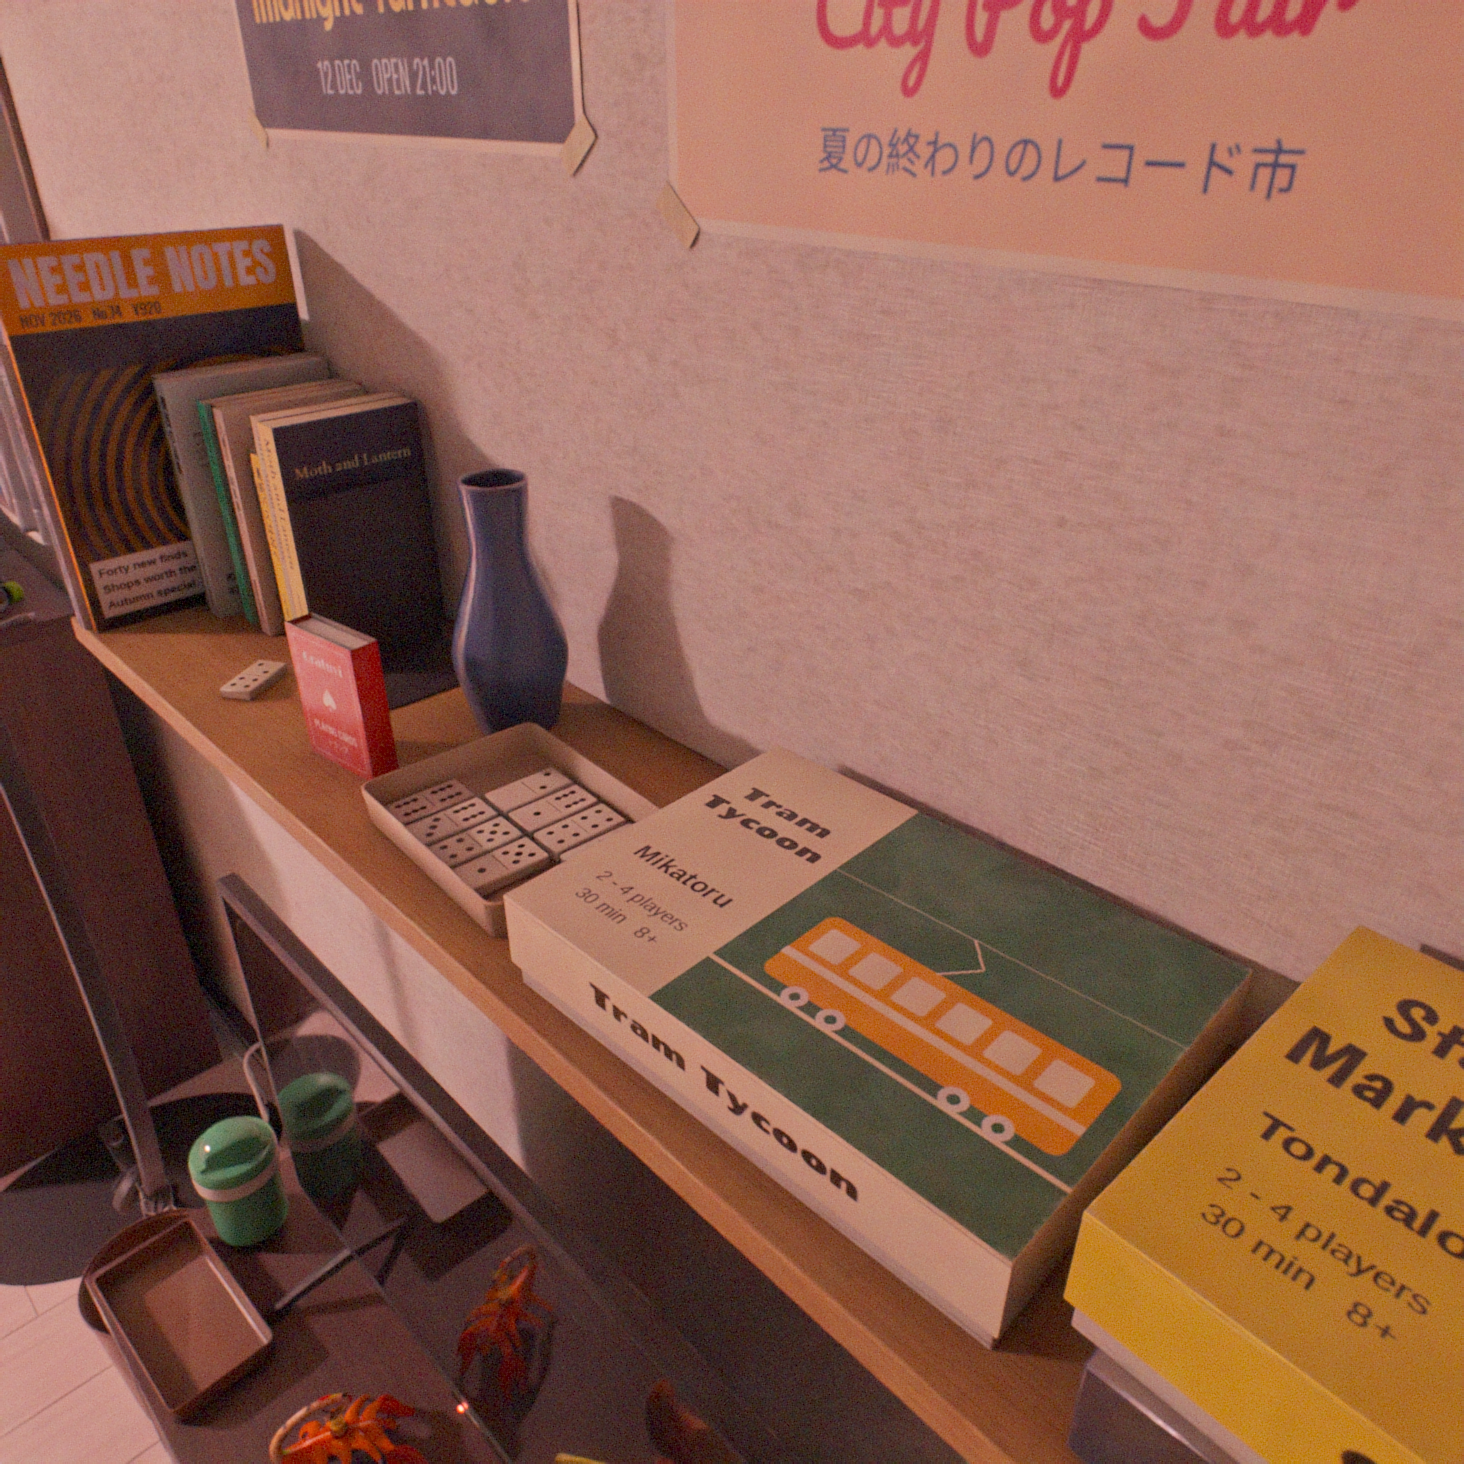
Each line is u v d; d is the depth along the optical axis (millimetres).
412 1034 1377
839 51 480
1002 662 531
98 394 830
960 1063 429
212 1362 1128
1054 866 551
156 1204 1648
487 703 723
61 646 1594
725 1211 436
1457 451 368
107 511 862
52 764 1643
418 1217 923
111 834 1742
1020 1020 449
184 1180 1806
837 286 525
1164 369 428
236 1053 2046
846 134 492
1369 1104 354
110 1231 1725
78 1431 1475
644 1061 479
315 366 898
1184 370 422
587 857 543
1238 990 466
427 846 625
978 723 555
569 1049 506
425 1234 926
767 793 593
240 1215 1206
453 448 827
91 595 876
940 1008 454
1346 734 425
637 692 763
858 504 562
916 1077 422
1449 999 396
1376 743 419
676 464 652
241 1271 1218
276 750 734
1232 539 431
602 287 646
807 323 546
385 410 807
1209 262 402
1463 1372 280
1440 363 363
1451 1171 333
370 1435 1032
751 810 579
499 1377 912
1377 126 352
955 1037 440
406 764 719
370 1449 1018
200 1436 1068
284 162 863
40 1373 1542
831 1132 400
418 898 600
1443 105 338
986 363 482
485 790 688
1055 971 474
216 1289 1197
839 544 581
